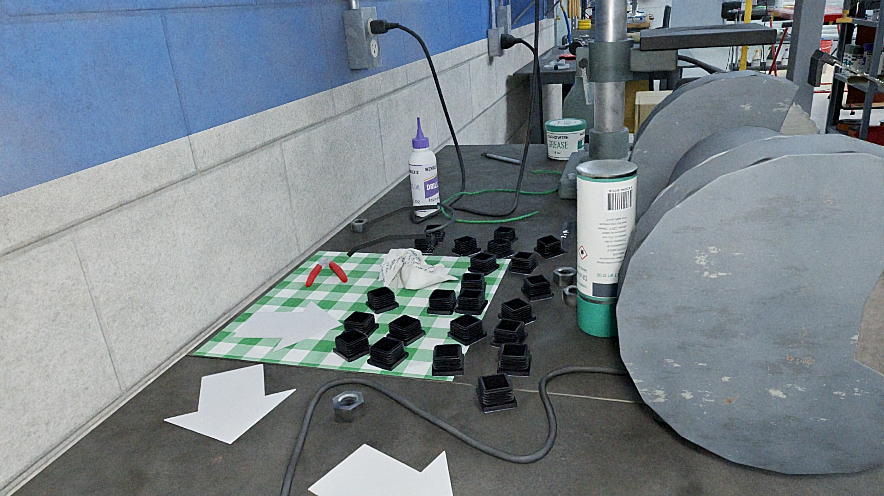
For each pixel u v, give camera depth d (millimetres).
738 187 382
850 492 484
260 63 933
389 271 910
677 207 398
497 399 605
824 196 370
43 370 605
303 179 1066
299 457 572
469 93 2092
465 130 2059
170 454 590
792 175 371
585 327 734
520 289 865
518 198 1257
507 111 2712
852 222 371
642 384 452
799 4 1440
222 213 859
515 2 2801
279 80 984
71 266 631
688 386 442
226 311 875
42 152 596
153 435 620
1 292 562
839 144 376
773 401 428
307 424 607
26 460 591
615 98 1218
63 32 613
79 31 631
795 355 412
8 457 573
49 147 603
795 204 377
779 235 386
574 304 804
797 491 489
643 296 427
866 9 3988
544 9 3612
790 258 389
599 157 1260
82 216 641
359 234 1129
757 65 7385
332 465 558
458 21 1938
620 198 662
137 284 716
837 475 501
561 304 814
